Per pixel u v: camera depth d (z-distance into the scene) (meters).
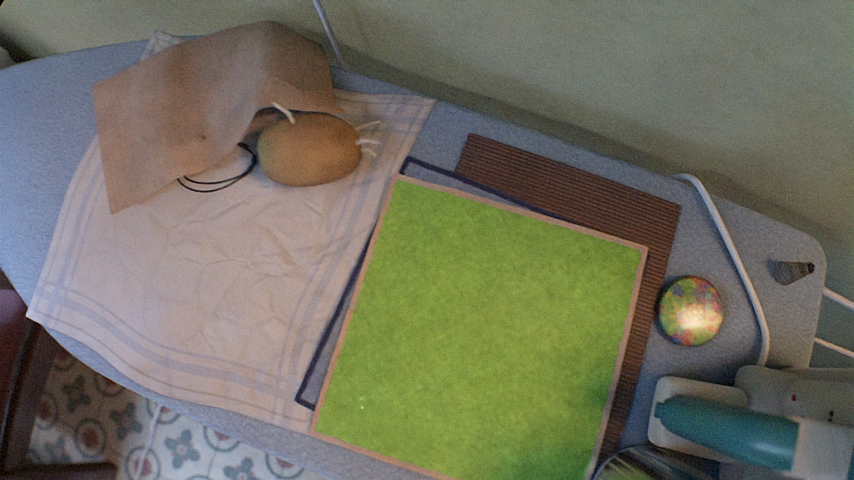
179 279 0.359
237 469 1.163
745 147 0.357
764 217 0.367
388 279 0.355
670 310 0.341
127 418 1.186
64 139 0.385
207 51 0.394
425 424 0.335
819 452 0.206
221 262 0.362
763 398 0.307
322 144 0.330
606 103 0.378
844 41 0.216
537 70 0.369
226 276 0.360
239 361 0.348
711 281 0.357
